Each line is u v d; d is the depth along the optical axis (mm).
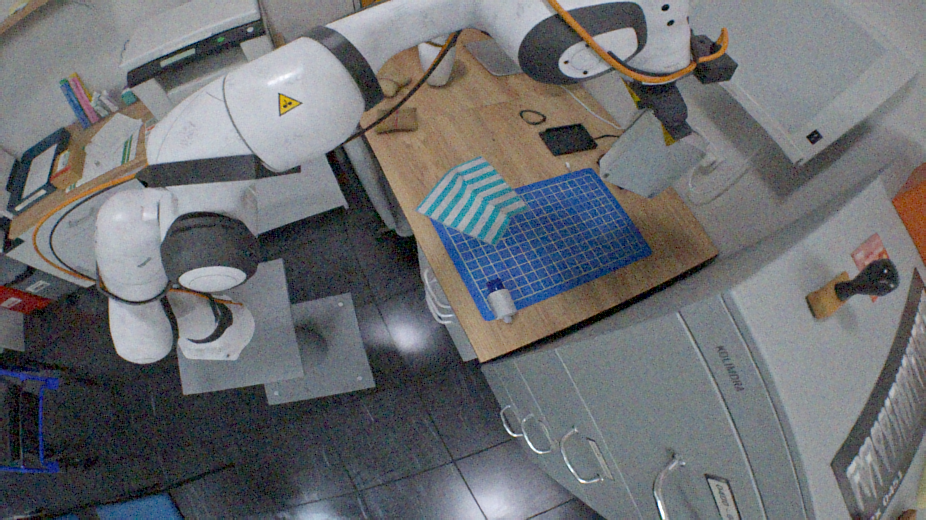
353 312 1477
